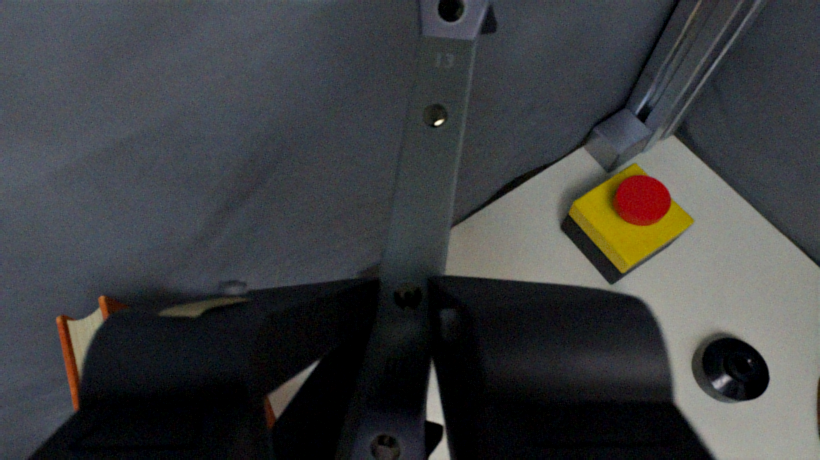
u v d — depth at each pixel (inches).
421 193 4.86
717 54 15.60
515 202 19.21
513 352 2.09
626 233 16.11
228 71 8.32
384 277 4.69
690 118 18.99
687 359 16.44
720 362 15.46
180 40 7.39
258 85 8.92
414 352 4.51
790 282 17.17
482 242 18.66
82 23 6.42
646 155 19.57
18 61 6.25
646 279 17.61
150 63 7.38
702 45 14.72
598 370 2.05
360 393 4.06
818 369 16.02
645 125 18.53
